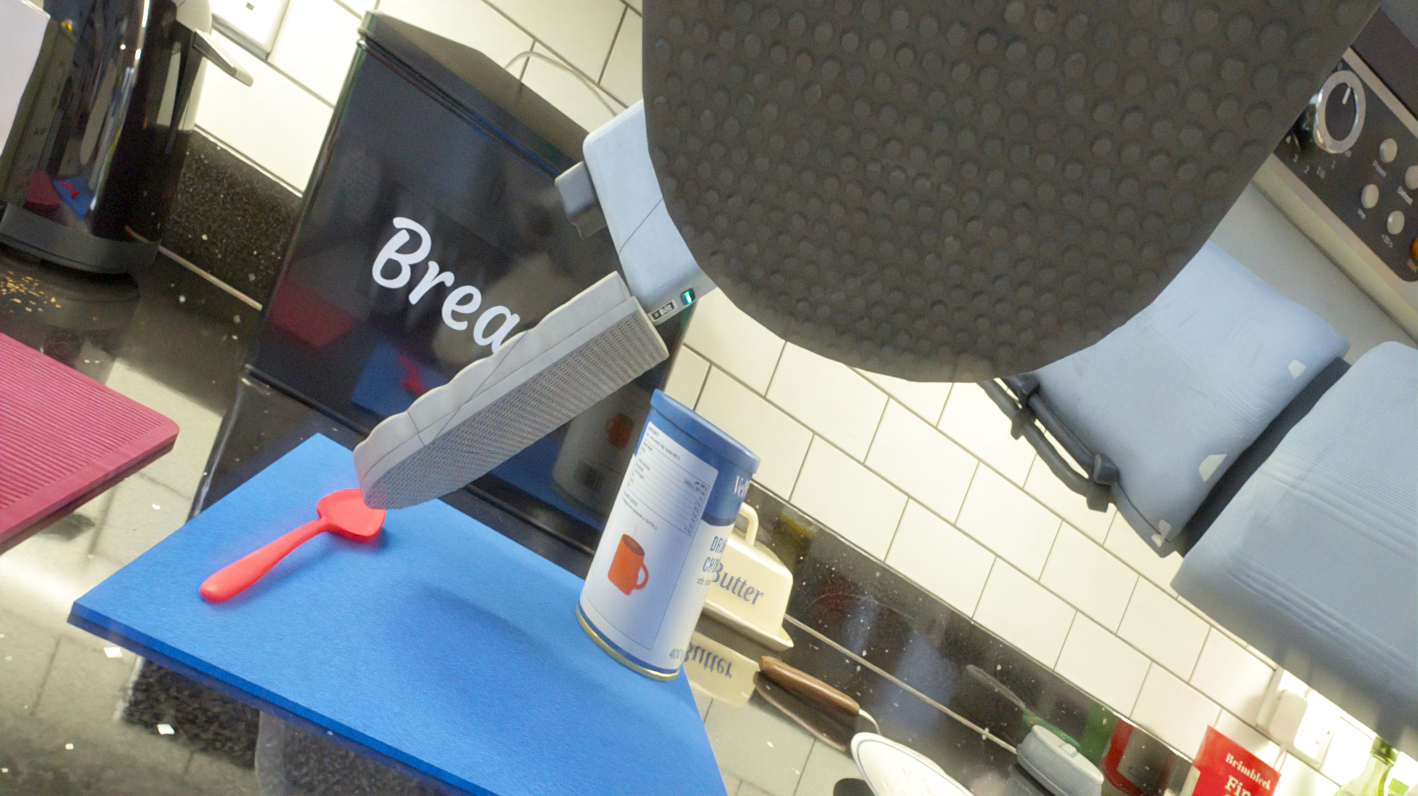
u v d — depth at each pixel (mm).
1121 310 122
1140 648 1021
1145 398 230
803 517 876
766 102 115
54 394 350
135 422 372
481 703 335
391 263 559
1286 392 207
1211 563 217
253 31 697
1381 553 184
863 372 883
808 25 105
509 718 337
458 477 401
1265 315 218
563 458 618
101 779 201
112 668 236
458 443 351
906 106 109
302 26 714
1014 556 959
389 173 551
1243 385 211
